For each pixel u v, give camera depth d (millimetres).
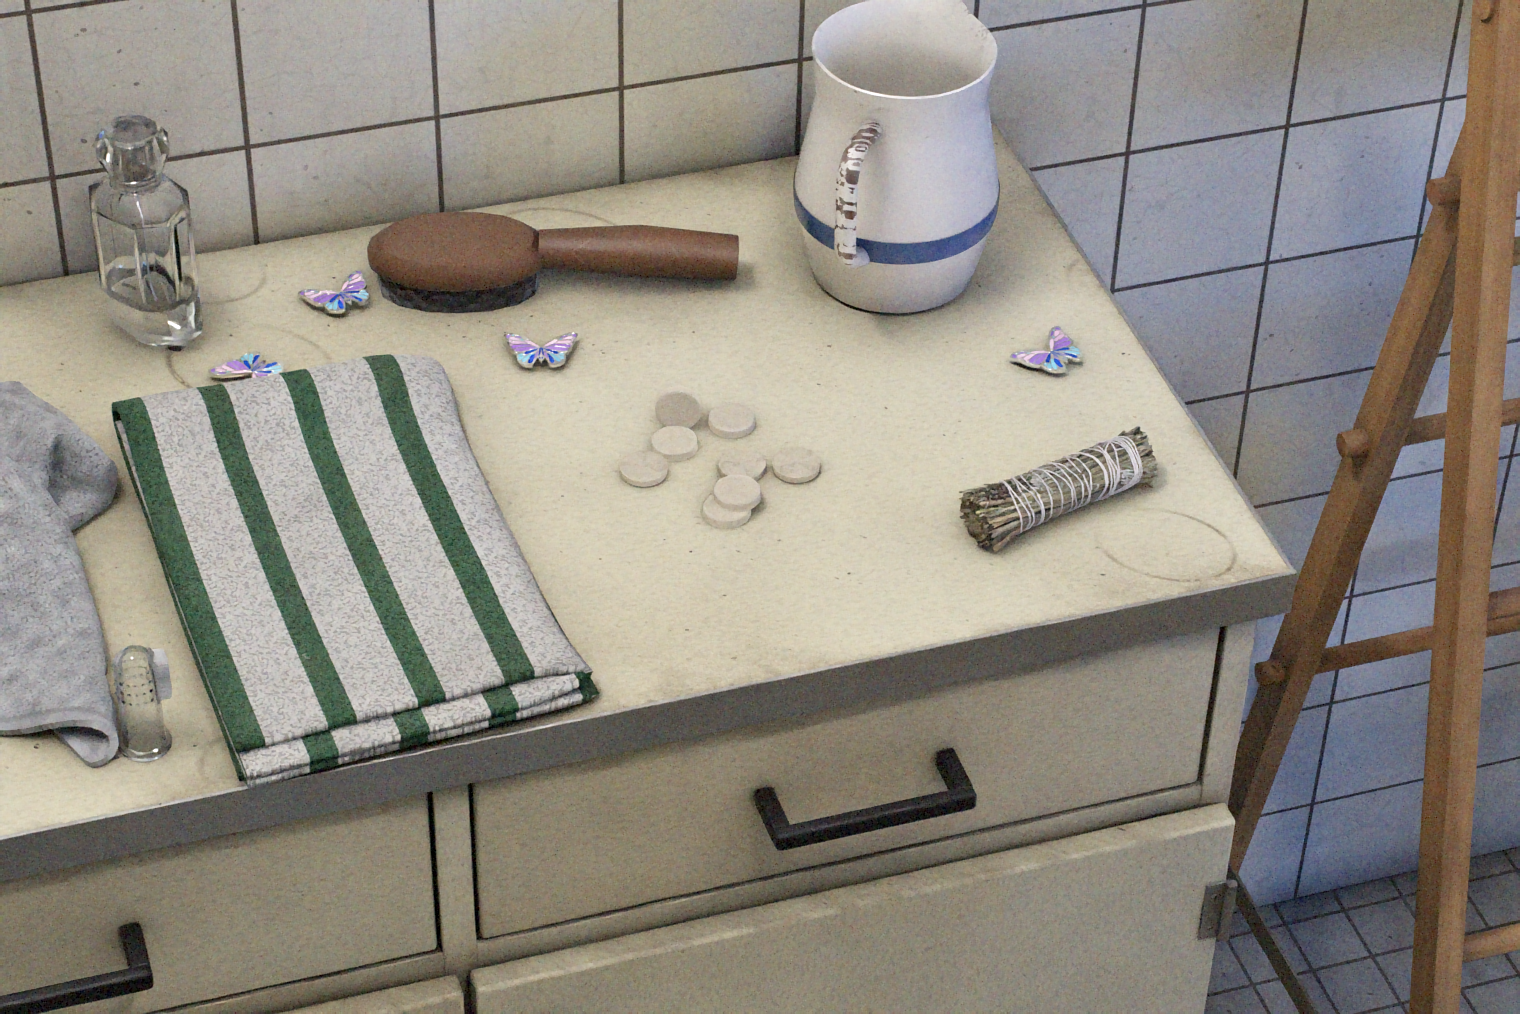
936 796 1706
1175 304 2169
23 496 1671
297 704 1590
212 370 1809
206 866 1620
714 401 1808
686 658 1653
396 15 1844
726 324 1860
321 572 1666
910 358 1841
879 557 1714
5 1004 1587
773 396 1812
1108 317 1873
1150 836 1805
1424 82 2113
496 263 1845
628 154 1954
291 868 1640
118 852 1578
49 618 1641
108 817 1562
